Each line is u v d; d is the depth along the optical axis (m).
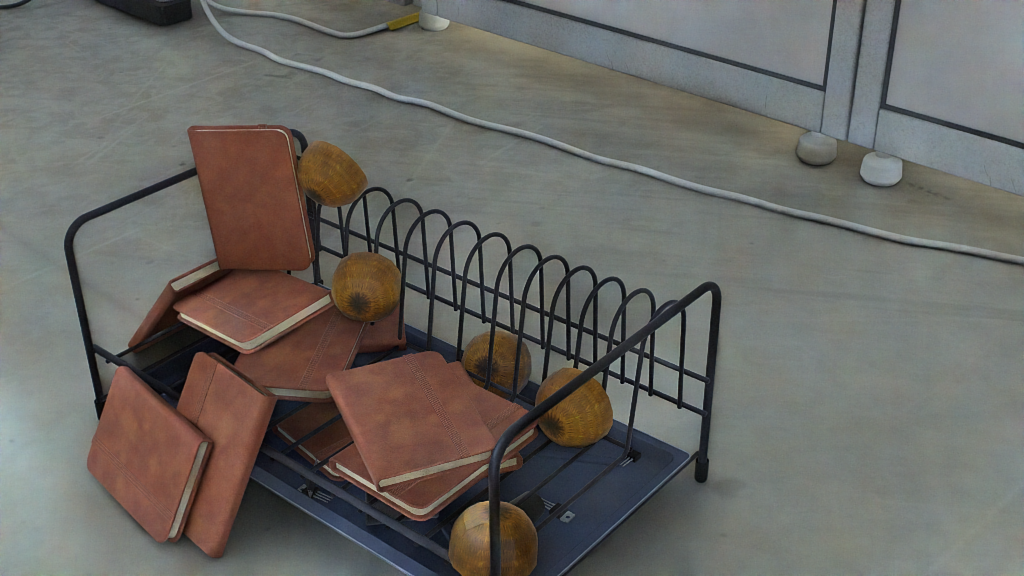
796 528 0.889
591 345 1.097
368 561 0.863
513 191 1.363
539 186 1.373
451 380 0.876
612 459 0.928
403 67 1.695
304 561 0.863
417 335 1.058
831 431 0.987
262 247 1.009
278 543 0.879
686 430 0.990
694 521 0.896
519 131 1.487
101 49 1.770
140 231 1.289
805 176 1.391
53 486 0.934
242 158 0.973
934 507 0.907
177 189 1.374
